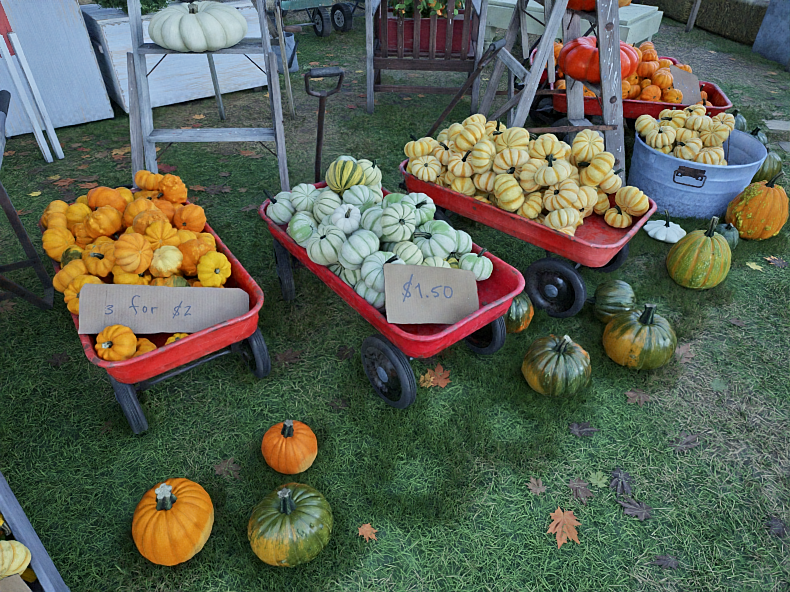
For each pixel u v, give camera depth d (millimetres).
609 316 1790
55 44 2959
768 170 2601
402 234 1457
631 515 1313
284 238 1718
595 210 1930
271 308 1901
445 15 3292
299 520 1143
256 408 1549
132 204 1553
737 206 2259
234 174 2754
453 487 1371
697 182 2318
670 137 2324
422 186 2000
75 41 3003
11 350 1733
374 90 3396
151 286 1374
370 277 1386
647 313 1618
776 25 4464
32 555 1000
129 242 1322
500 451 1437
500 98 3709
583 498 1348
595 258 1679
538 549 1248
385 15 3125
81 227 1578
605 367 1700
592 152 1774
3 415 1525
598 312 1811
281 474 1391
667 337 1601
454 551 1242
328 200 1654
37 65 2962
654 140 2347
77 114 3191
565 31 2397
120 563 1214
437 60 3277
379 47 3348
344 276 1522
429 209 1538
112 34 3078
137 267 1341
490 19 4252
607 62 2096
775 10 4459
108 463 1412
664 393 1626
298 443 1339
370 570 1207
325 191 1687
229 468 1405
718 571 1212
